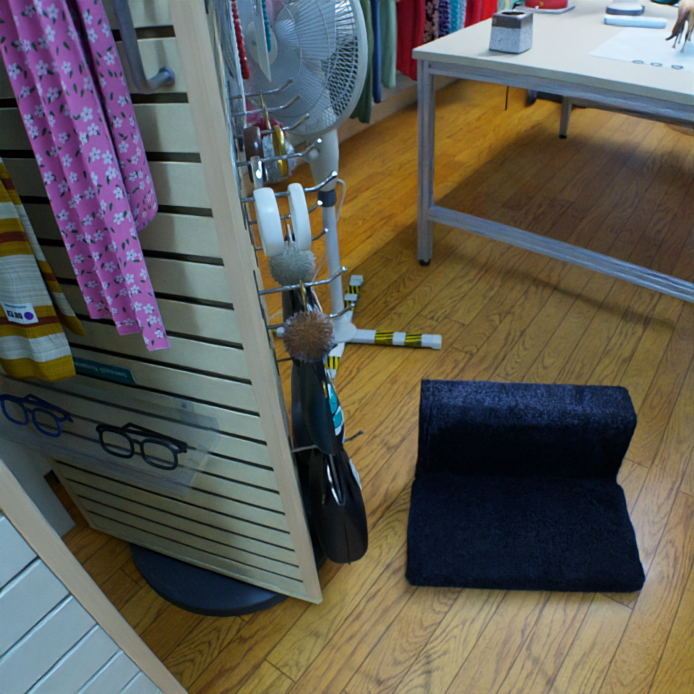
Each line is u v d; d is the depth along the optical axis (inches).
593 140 106.61
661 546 44.56
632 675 37.35
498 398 46.88
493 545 44.08
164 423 31.56
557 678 37.80
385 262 78.41
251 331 24.30
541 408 45.50
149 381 29.38
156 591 44.18
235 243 21.48
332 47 39.42
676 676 36.94
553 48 57.76
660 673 37.22
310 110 46.62
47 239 25.49
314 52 41.41
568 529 44.53
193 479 34.68
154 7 16.39
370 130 115.53
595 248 78.01
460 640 40.60
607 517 45.09
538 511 46.13
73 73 15.83
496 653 39.61
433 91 62.39
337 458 38.57
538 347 63.76
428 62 59.53
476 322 67.71
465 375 61.32
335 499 37.76
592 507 46.01
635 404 56.36
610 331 64.90
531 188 92.35
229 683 39.22
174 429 31.60
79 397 33.21
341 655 40.42
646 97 48.34
